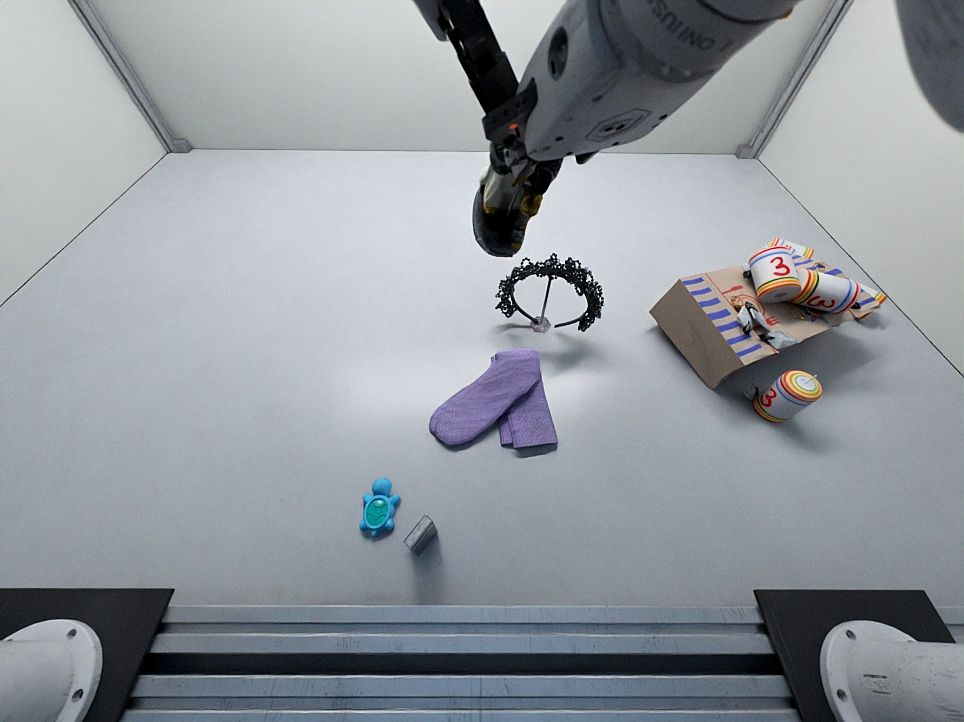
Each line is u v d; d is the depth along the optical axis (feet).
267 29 2.736
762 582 1.380
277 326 2.120
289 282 2.344
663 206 2.911
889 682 0.968
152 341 2.046
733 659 1.244
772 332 1.683
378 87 3.031
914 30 0.333
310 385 1.882
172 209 2.824
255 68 2.928
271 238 2.617
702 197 2.996
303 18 2.686
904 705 0.922
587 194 3.008
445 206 2.883
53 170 2.467
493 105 0.908
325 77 2.976
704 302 1.772
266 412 1.788
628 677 1.114
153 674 1.128
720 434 1.740
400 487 1.578
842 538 1.473
